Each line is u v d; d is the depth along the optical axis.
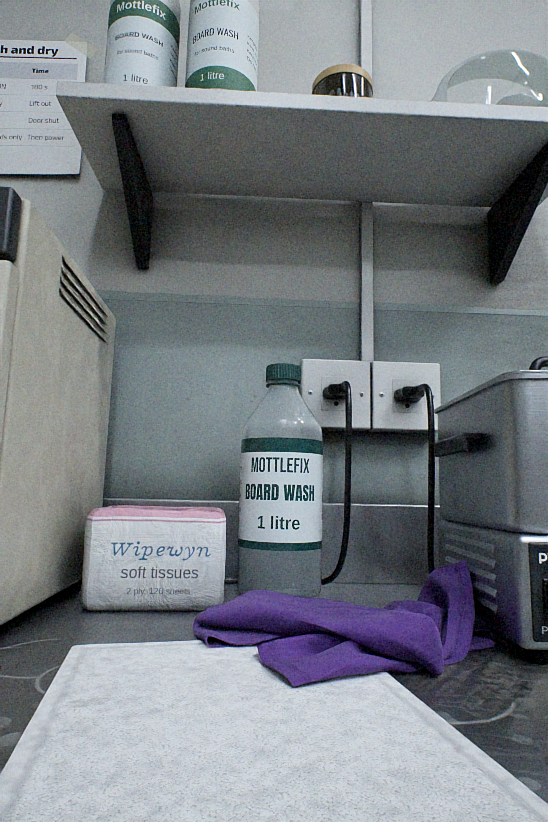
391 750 0.205
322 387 0.613
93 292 0.506
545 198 0.654
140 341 0.643
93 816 0.160
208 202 0.675
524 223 0.606
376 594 0.527
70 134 0.676
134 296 0.651
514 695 0.271
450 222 0.686
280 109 0.511
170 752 0.199
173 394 0.635
